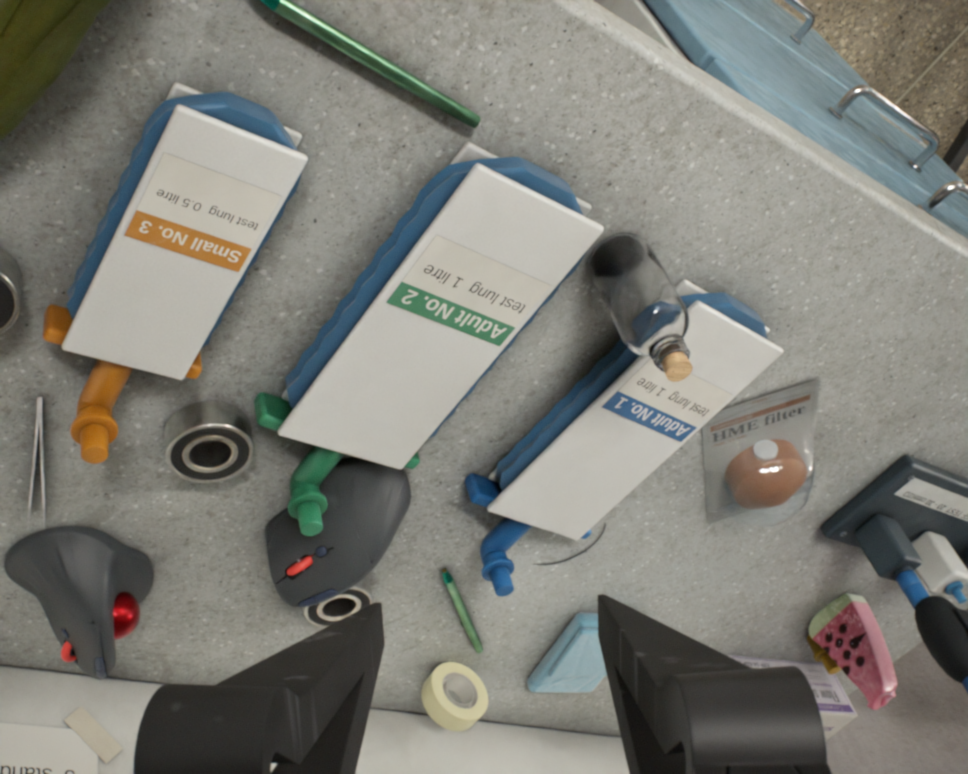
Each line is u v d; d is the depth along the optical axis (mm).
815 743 152
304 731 176
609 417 701
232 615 798
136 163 498
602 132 573
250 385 639
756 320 680
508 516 748
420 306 592
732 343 681
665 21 862
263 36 489
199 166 498
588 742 1083
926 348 777
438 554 808
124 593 721
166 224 515
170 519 706
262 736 157
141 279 534
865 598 1032
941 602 833
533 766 1014
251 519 726
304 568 708
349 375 615
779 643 1055
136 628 780
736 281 679
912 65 1737
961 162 1778
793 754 152
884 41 1690
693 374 692
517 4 509
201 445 662
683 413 717
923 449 871
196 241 526
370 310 586
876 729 1451
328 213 566
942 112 1823
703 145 596
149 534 711
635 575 899
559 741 1059
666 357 571
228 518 719
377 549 713
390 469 715
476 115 540
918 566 878
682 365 567
